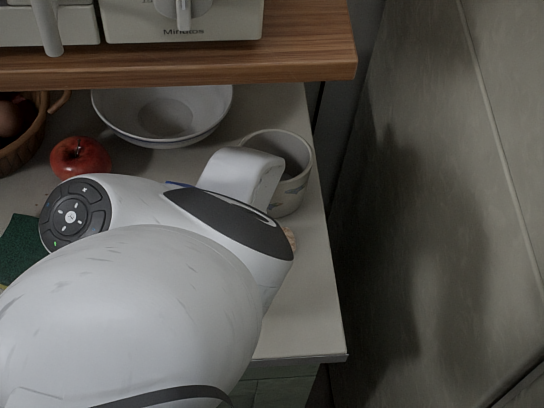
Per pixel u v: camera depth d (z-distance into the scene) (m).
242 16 0.663
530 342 0.705
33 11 0.583
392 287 1.169
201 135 1.036
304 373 1.133
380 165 1.191
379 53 1.154
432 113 0.931
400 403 1.171
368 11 1.200
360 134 1.309
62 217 0.675
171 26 0.667
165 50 0.701
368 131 1.252
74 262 0.365
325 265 1.017
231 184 0.851
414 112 1.002
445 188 0.902
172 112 1.110
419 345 1.051
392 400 1.218
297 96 1.142
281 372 1.120
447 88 0.874
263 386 1.173
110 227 0.656
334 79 0.724
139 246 0.392
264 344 0.963
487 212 0.782
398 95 1.069
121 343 0.341
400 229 1.104
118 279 0.354
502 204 0.744
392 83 1.095
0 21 0.648
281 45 0.710
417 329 1.055
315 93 1.368
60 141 1.033
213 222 0.669
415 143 1.006
